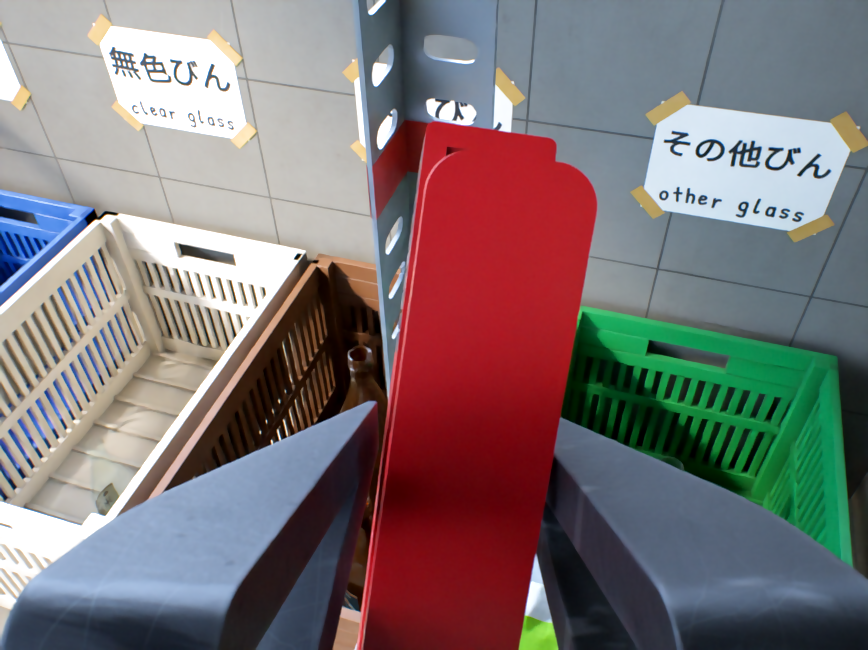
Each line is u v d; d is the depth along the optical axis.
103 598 0.070
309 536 0.098
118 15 1.077
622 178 1.003
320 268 1.209
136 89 1.155
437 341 0.104
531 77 0.948
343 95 1.050
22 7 1.120
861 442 1.180
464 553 0.111
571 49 0.910
